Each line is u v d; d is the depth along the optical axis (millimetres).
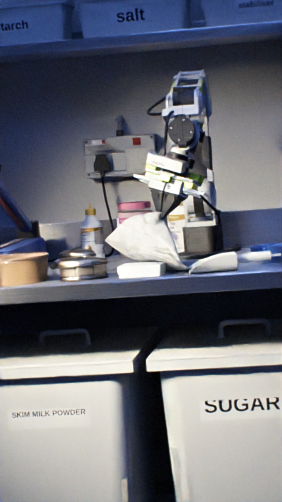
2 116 3952
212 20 3629
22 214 3659
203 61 3863
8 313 4002
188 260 3393
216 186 3889
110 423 3300
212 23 3631
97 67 3904
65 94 3923
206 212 3467
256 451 3262
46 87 3928
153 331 3704
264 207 3877
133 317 3954
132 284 3181
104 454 3311
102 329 3822
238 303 3910
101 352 3401
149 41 3598
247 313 3910
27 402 3319
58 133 3935
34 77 3930
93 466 3319
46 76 3925
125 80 3897
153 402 3968
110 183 3928
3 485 3355
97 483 3323
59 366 3279
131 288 3182
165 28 3647
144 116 3899
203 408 3264
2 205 3539
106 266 3571
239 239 3875
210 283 3157
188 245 3480
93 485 3325
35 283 3263
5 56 3655
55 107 3930
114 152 3869
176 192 3217
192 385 3261
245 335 3502
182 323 3937
